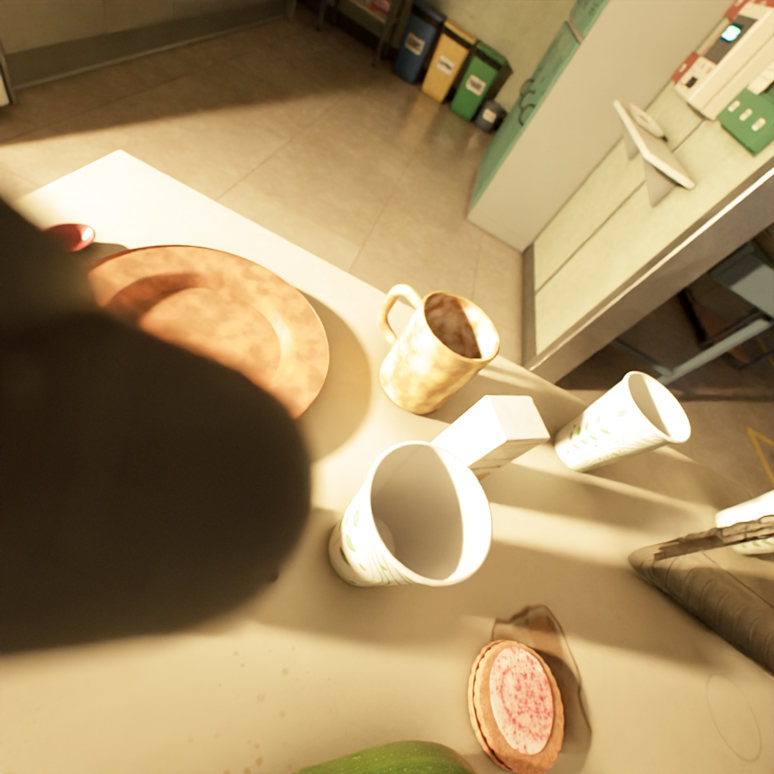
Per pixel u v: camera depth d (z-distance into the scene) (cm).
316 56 285.3
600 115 187.9
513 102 354.5
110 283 31.1
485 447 28.6
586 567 37.4
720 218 111.3
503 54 332.2
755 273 131.0
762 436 246.9
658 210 138.8
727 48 122.2
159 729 20.2
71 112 149.1
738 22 123.0
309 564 27.4
